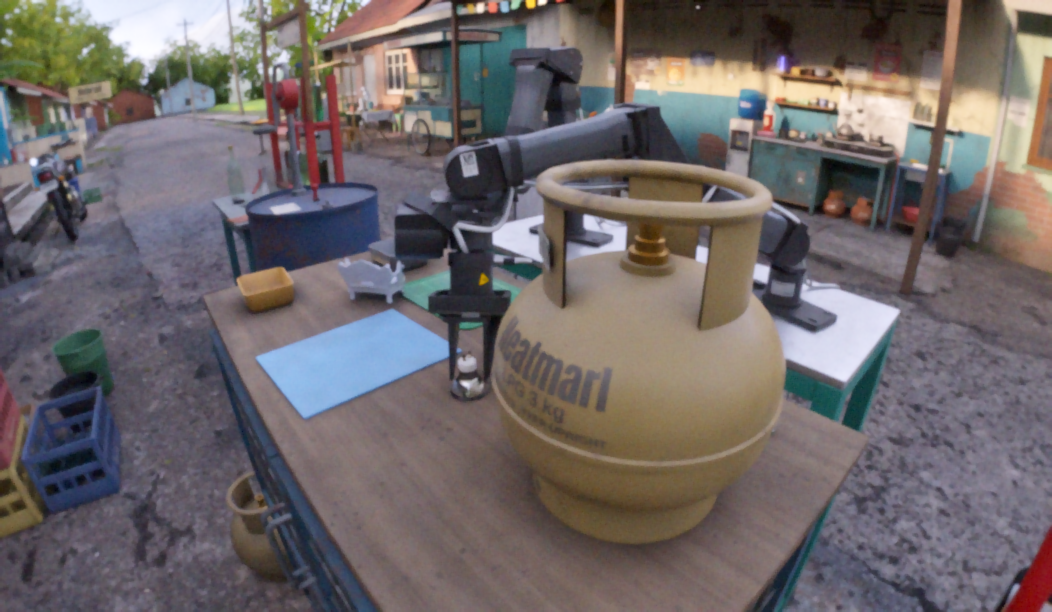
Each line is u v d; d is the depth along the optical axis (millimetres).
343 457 541
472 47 10045
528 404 389
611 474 367
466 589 396
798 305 804
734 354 362
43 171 4176
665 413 345
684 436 348
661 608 377
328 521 455
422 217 618
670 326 365
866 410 882
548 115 1031
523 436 407
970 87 4145
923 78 4475
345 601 574
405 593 389
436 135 8634
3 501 1278
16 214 5650
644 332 363
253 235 1935
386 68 12927
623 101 4963
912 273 3324
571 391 362
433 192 660
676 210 321
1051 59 3473
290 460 530
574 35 7929
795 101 5551
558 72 942
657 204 324
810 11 5162
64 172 4998
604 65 7680
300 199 2137
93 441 1500
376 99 13800
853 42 4925
